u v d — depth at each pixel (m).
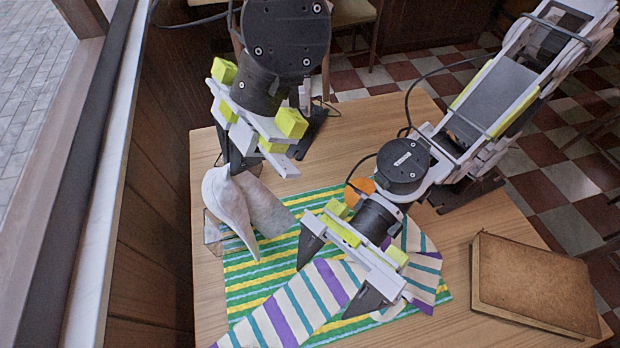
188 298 0.625
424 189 0.345
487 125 0.359
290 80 0.198
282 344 0.463
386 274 0.335
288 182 0.663
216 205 0.349
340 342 0.472
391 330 0.483
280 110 0.282
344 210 0.402
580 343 0.472
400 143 0.326
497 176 0.669
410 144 0.322
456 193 0.632
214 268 0.542
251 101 0.277
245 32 0.177
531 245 0.577
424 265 0.545
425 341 0.474
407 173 0.308
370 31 2.309
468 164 0.382
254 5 0.169
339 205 0.406
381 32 2.135
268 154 0.275
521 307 0.464
